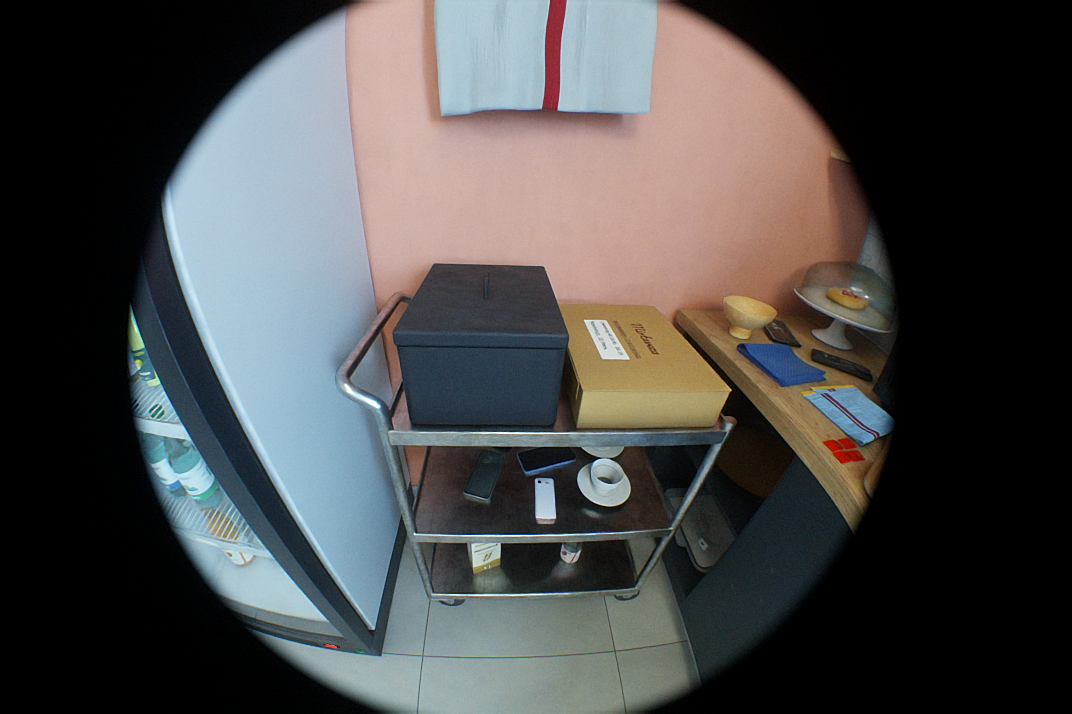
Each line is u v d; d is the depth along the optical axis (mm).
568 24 568
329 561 630
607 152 766
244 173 388
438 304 607
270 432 470
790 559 549
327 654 865
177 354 305
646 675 861
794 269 926
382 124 718
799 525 543
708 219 851
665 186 808
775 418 589
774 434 1041
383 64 652
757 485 868
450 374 557
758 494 842
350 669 839
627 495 867
